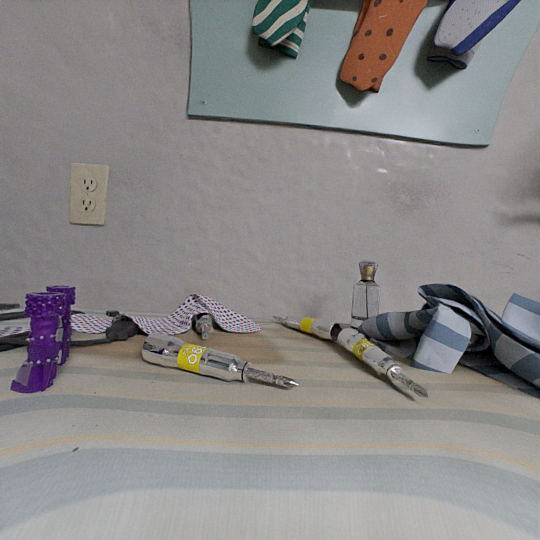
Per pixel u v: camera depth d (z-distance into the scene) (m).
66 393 0.180
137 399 0.182
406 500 0.132
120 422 0.155
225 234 0.553
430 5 0.545
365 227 0.570
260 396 0.200
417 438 0.160
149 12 0.525
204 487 0.127
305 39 0.533
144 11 0.525
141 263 0.546
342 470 0.137
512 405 0.213
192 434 0.152
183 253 0.550
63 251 0.535
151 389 0.198
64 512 0.122
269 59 0.530
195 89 0.525
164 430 0.153
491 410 0.200
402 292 0.581
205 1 0.519
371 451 0.148
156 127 0.535
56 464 0.131
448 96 0.555
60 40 0.520
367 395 0.211
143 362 0.245
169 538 0.123
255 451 0.144
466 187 0.579
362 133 0.560
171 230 0.546
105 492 0.124
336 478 0.134
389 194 0.569
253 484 0.130
